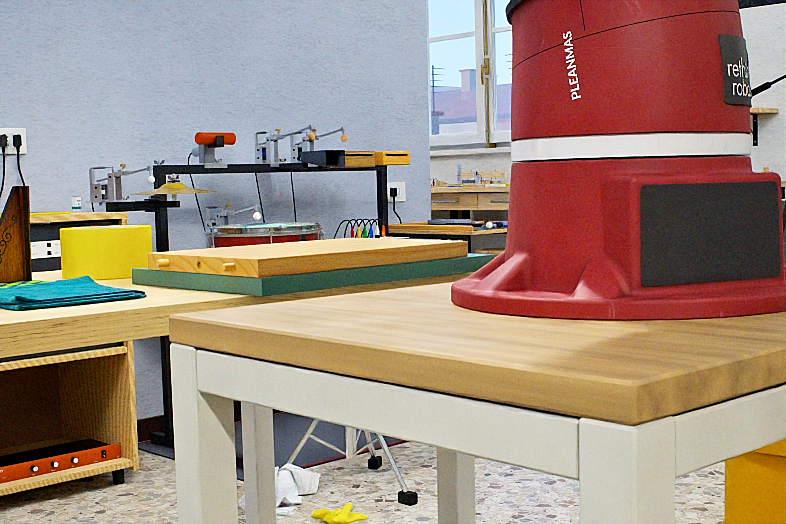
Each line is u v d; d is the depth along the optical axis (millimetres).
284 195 4032
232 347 565
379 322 555
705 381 407
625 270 553
